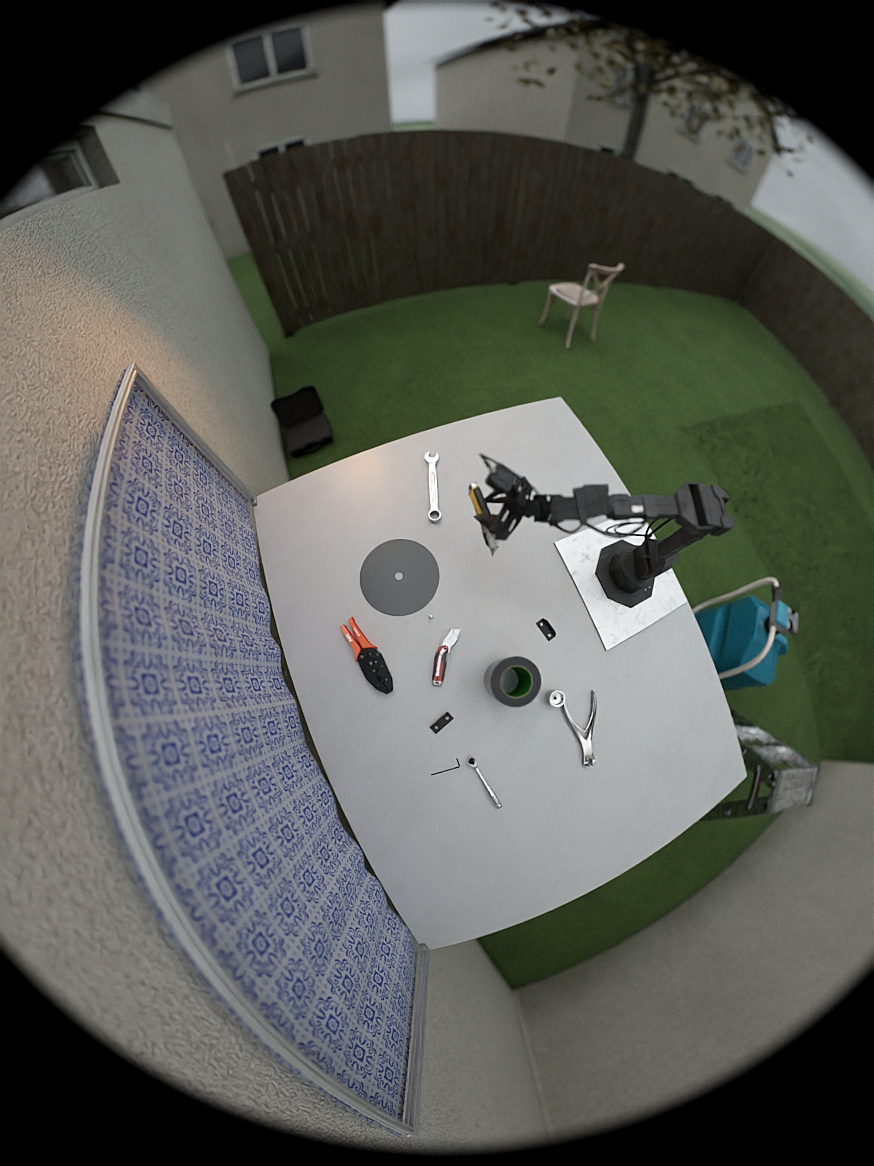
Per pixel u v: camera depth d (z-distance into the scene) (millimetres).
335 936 383
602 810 722
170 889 175
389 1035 226
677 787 726
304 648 861
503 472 591
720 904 945
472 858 690
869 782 755
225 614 661
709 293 3199
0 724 120
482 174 1491
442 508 983
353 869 598
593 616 878
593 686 830
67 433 313
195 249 917
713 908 951
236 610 712
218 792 385
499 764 773
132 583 385
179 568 522
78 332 299
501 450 1049
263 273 1809
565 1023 618
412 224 1876
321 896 437
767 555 1868
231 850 332
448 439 1061
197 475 688
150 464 486
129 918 136
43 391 239
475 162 1364
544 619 871
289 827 501
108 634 300
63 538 300
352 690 830
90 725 218
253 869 343
